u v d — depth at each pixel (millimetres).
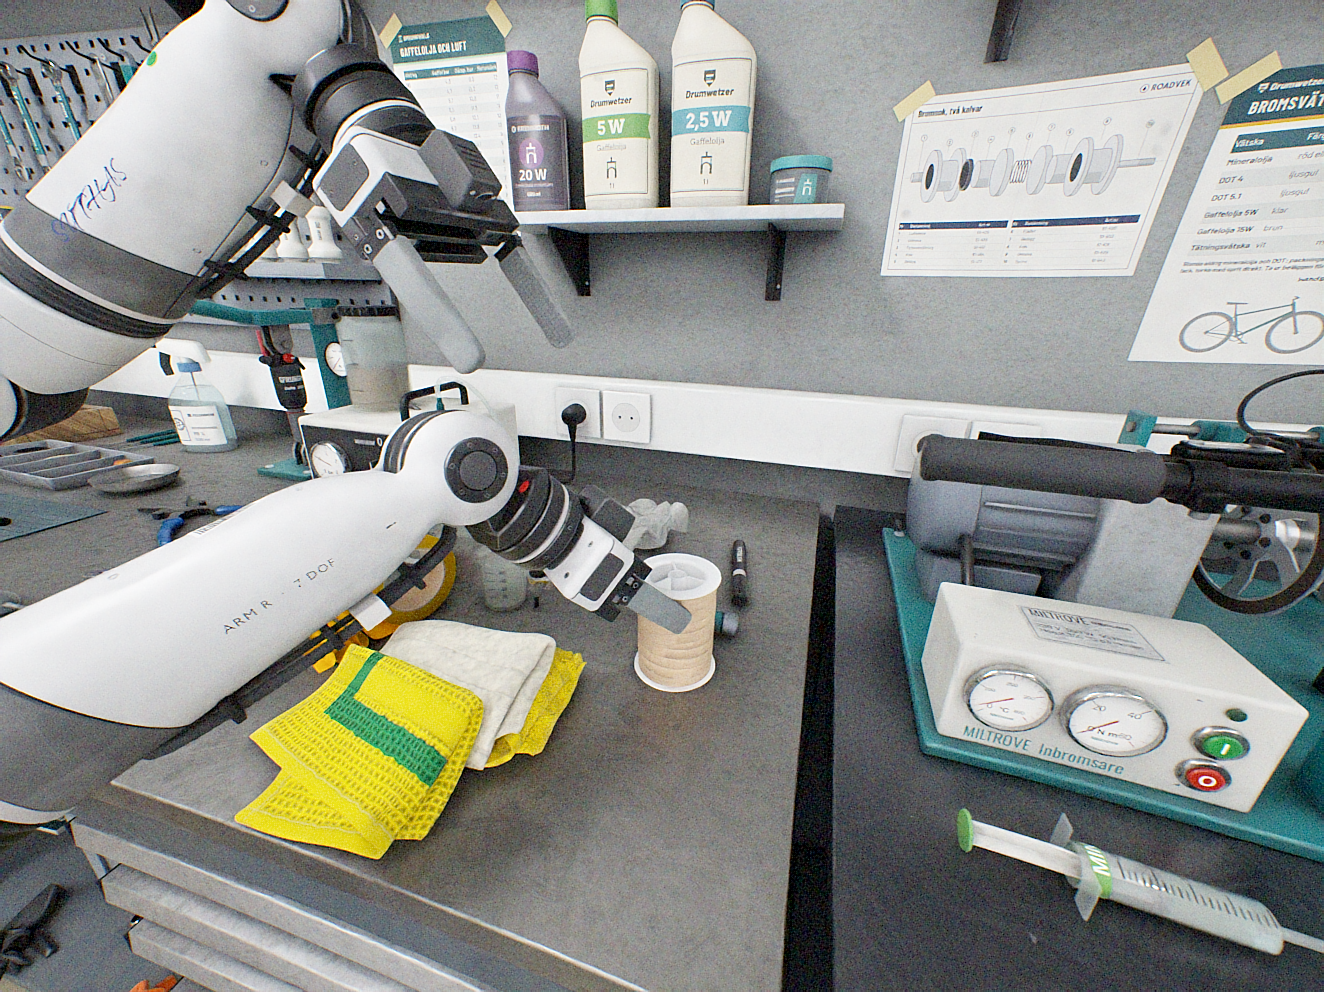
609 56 658
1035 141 640
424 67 832
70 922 953
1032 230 670
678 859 320
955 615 396
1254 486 300
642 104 669
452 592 595
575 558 337
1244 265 626
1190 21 577
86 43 988
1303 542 482
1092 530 487
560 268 881
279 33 279
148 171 294
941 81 648
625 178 702
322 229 897
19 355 315
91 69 1005
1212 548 536
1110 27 594
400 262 271
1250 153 595
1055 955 282
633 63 653
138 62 969
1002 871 318
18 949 918
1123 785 363
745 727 418
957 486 514
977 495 509
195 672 213
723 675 474
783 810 351
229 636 219
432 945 344
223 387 1151
